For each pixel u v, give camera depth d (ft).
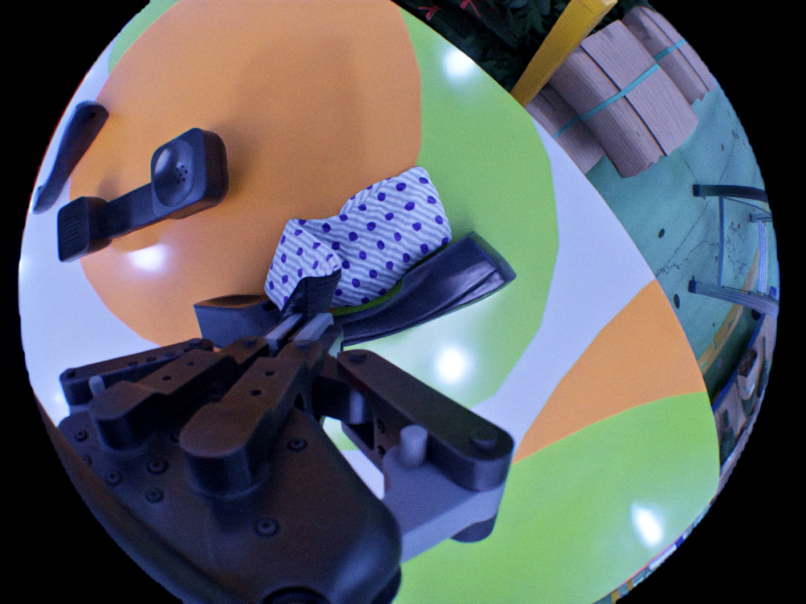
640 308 0.776
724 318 3.375
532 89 1.300
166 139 0.776
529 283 0.785
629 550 0.929
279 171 0.777
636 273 0.763
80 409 0.189
